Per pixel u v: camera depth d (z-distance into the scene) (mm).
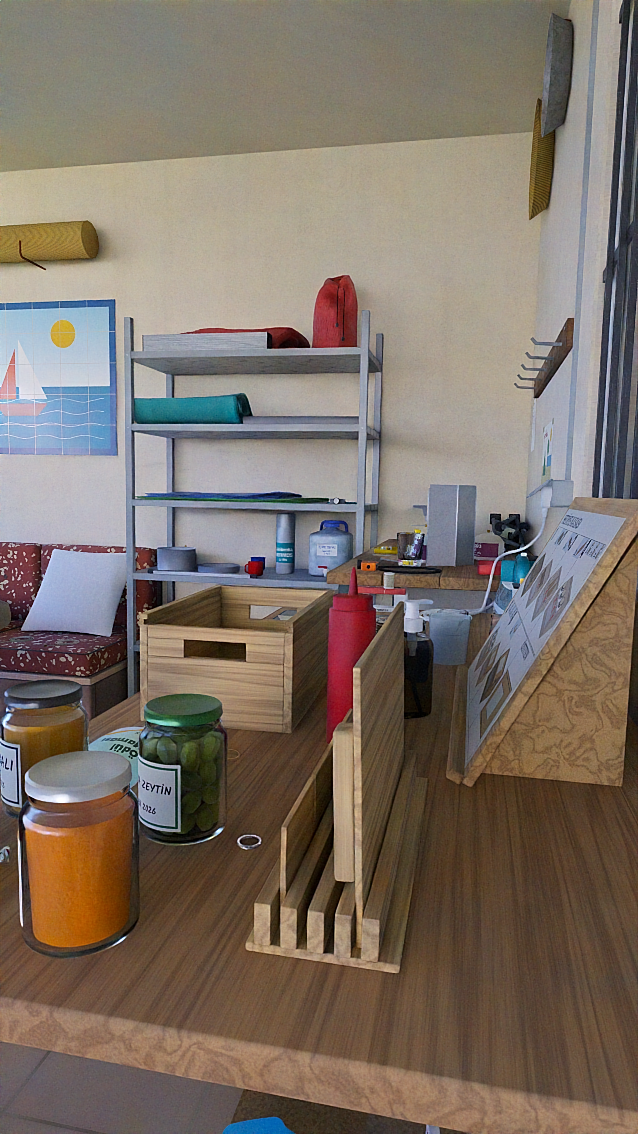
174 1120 1243
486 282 3117
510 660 842
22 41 2474
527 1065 374
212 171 3307
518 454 3168
